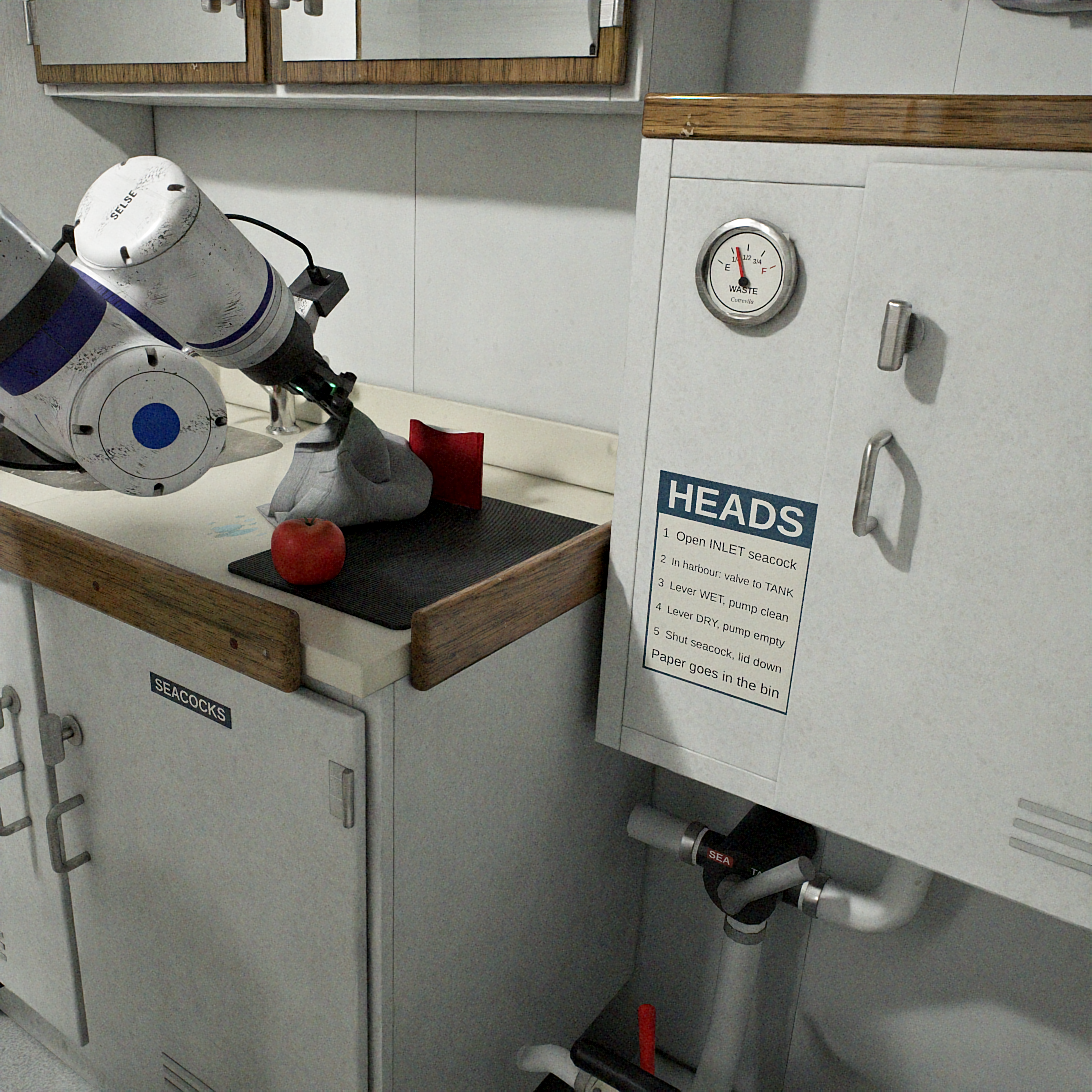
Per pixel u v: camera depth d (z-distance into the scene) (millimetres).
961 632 805
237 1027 1002
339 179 1332
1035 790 804
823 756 901
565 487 1221
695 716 987
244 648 807
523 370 1246
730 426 890
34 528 939
